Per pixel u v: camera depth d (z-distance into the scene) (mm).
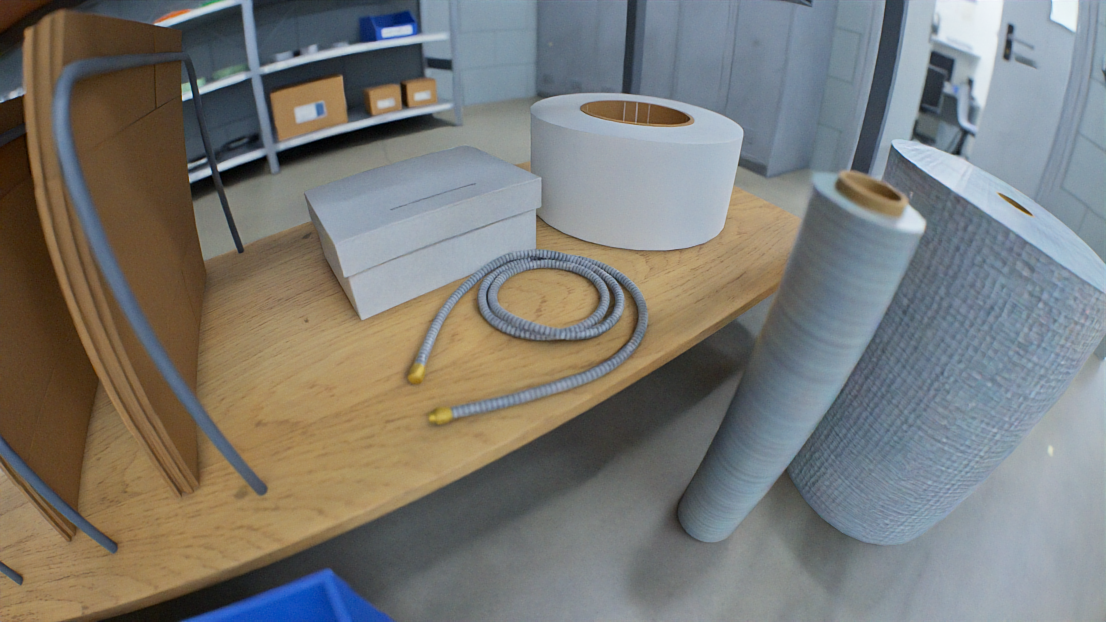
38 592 146
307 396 440
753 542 516
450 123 2230
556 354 508
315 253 689
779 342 322
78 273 175
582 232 714
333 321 546
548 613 451
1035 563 337
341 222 510
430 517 553
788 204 1465
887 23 503
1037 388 248
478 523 551
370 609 251
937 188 309
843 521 500
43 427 232
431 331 516
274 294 593
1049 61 746
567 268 642
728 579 476
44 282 282
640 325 533
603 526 551
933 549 443
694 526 509
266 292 597
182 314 432
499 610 452
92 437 335
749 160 1715
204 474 339
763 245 736
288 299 583
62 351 313
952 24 2767
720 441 430
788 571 473
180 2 1228
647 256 688
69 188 132
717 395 742
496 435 416
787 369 320
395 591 460
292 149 2030
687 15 1621
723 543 520
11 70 638
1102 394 593
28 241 242
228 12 1311
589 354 509
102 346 207
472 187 589
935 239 321
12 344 198
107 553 231
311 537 315
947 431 340
